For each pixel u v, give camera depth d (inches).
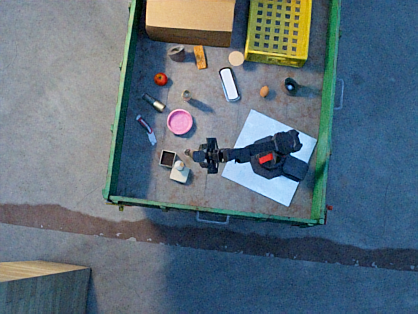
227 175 134.24
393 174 157.27
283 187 134.08
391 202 156.44
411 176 157.26
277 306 153.15
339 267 154.41
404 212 156.18
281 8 138.97
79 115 158.08
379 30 161.66
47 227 154.72
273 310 153.02
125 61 126.32
